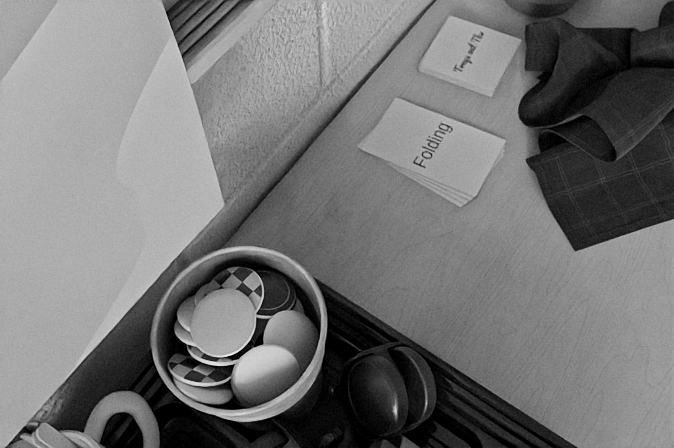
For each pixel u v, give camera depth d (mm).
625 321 580
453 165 663
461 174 657
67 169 341
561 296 593
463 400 502
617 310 585
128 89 353
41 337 377
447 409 509
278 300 469
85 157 347
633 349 567
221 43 398
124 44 340
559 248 617
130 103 358
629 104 633
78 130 337
